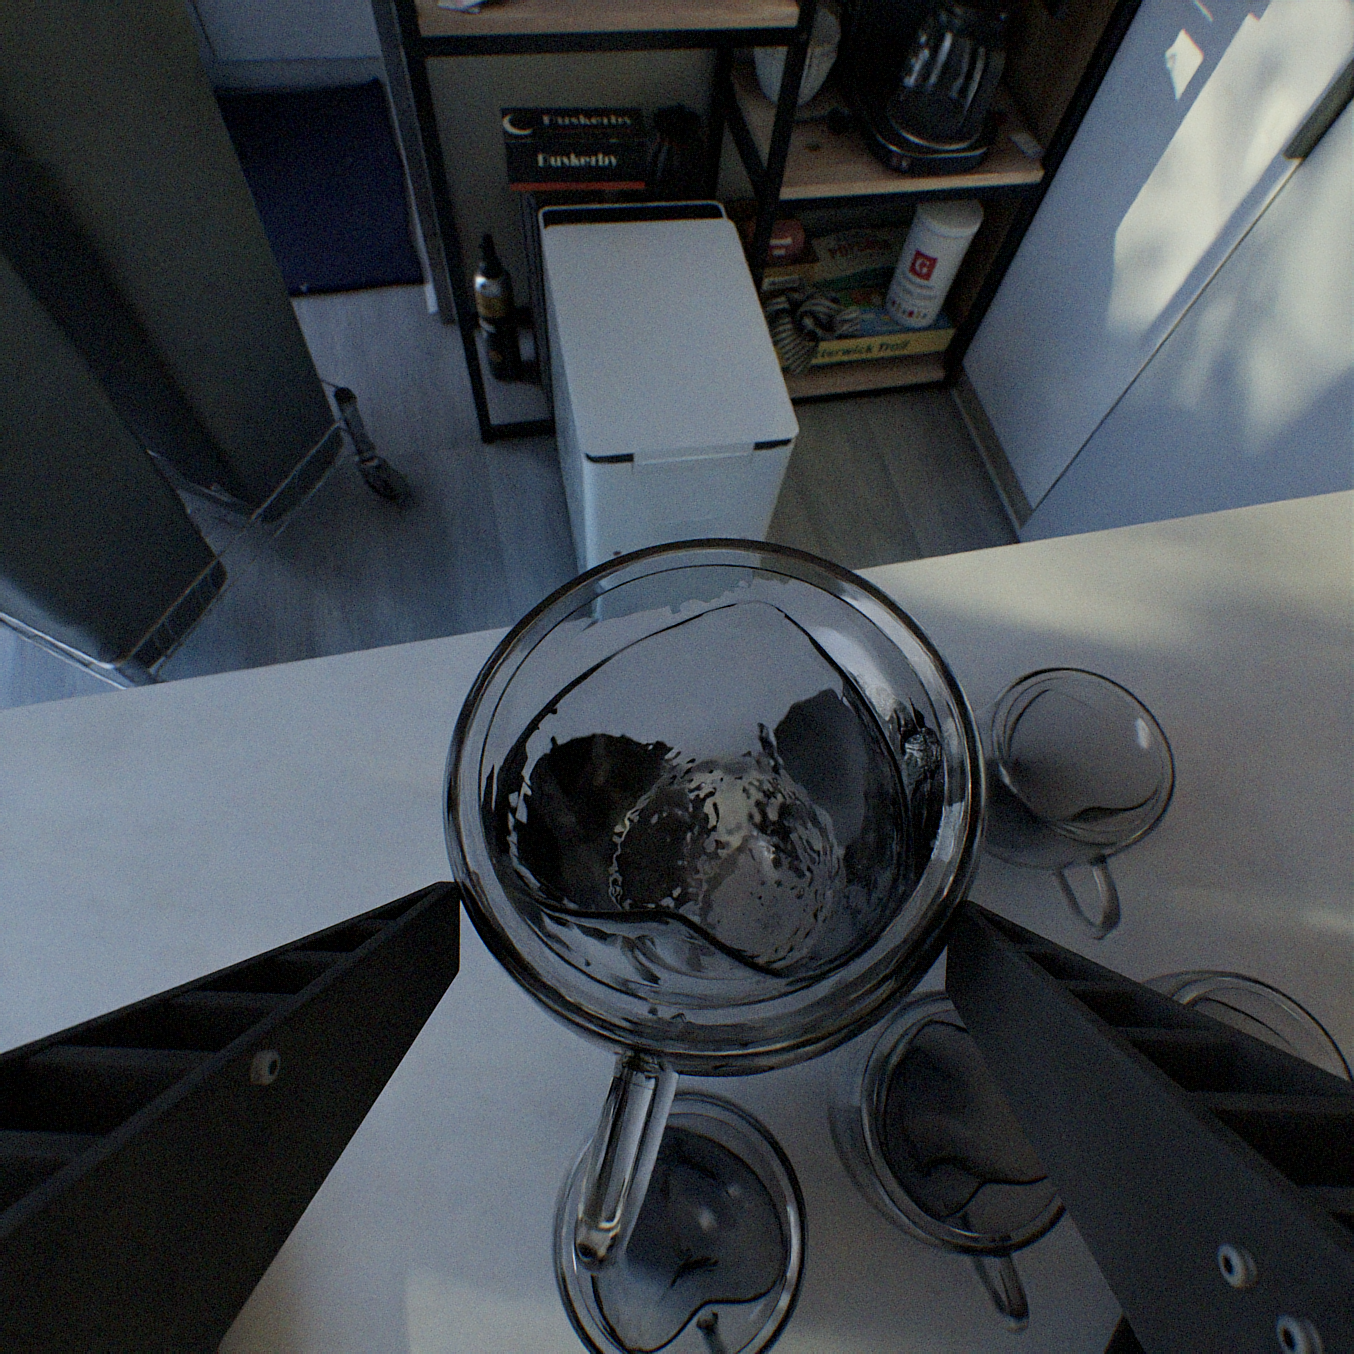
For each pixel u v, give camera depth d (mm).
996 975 121
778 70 1196
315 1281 347
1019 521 1516
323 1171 96
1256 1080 87
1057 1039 99
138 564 1011
